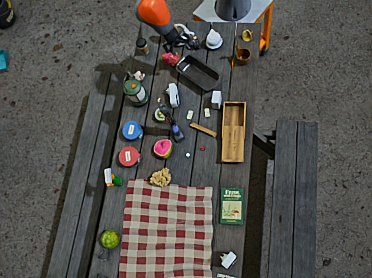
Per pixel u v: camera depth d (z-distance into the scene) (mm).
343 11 2902
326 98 2685
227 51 2087
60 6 3392
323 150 2562
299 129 2187
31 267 2617
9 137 3008
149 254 1778
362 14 2866
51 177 2827
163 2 1606
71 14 3339
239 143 1845
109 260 1801
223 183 1838
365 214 2380
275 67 2834
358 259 2300
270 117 2705
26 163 2902
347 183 2462
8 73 3229
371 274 2261
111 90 2487
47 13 3389
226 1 2176
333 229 2381
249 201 2526
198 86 2042
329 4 2940
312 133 2166
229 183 1833
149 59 2153
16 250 2677
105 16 3268
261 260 2388
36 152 2921
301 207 2037
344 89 2686
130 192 1899
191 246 1754
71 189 2293
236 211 1765
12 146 2975
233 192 1798
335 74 2736
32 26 3365
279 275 1940
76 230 2210
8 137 3003
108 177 1751
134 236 1820
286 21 2954
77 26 3281
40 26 3350
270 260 1972
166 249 1772
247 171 1839
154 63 2139
